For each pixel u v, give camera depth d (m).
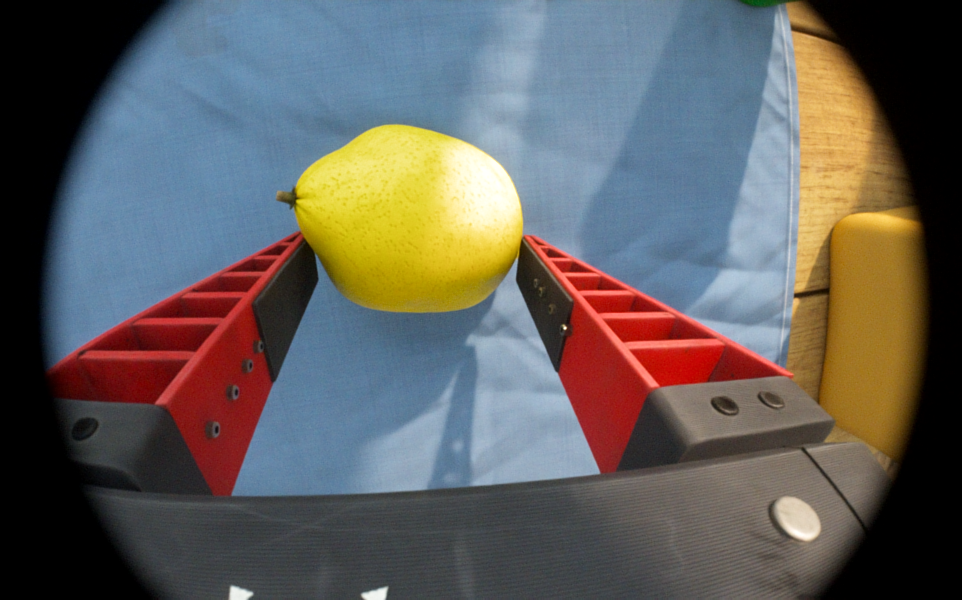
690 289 0.201
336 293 0.177
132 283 0.162
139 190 0.153
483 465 0.210
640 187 0.184
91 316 0.162
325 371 0.185
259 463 0.192
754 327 0.213
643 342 0.078
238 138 0.155
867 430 0.195
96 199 0.150
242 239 0.165
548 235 0.184
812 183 0.198
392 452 0.200
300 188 0.109
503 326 0.192
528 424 0.207
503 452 0.209
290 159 0.160
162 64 0.142
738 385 0.066
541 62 0.165
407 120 0.163
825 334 0.224
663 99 0.175
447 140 0.118
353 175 0.107
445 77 0.161
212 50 0.144
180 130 0.150
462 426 0.202
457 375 0.195
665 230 0.191
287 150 0.159
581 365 0.092
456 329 0.189
